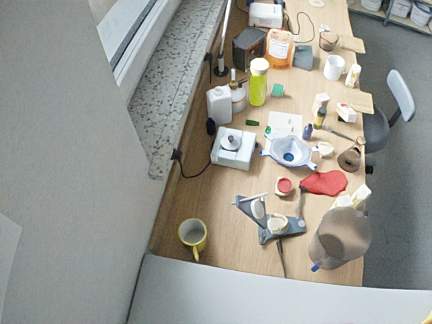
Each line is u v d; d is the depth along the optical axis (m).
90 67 0.459
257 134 1.172
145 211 0.851
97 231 0.581
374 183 1.956
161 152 0.850
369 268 1.701
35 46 0.314
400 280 1.653
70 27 0.375
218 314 0.792
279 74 1.316
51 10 0.320
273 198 1.053
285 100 1.247
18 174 0.336
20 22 0.270
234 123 1.197
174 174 1.031
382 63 2.495
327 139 1.159
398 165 2.015
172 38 1.076
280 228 0.955
